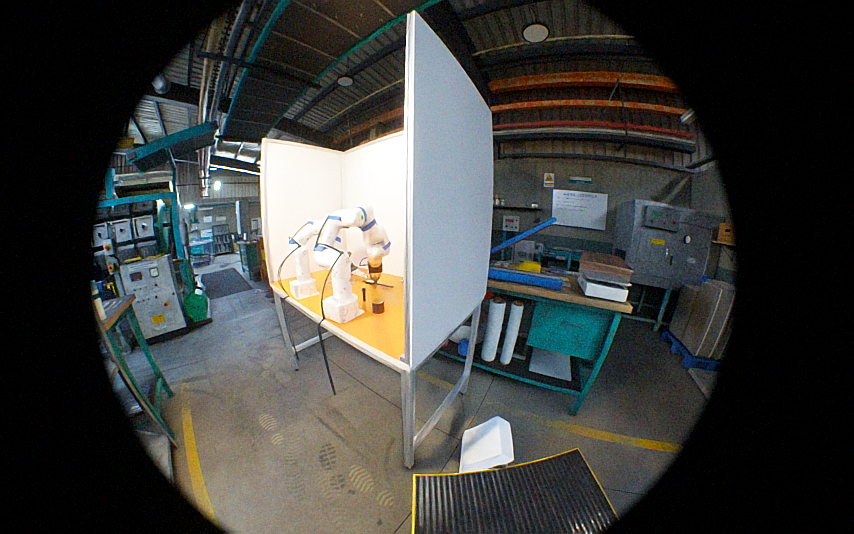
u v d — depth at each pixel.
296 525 0.404
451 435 0.969
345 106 4.151
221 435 0.710
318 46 0.960
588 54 1.446
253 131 2.128
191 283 1.724
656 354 1.235
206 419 0.765
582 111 2.310
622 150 2.107
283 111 1.859
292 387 1.254
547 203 2.984
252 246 3.761
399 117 4.192
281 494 0.524
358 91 3.579
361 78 3.144
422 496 0.289
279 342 1.792
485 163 0.812
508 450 0.663
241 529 0.294
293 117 4.410
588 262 1.293
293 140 5.823
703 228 1.035
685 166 1.340
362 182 1.480
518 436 0.900
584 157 2.480
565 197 2.766
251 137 2.299
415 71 0.349
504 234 2.843
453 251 0.642
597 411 0.913
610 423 0.788
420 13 0.895
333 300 0.808
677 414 0.582
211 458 0.550
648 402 0.800
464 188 0.649
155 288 1.249
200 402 0.865
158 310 1.280
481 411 1.128
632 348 1.442
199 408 0.817
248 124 1.900
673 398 0.712
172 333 1.431
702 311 0.853
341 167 1.559
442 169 0.512
